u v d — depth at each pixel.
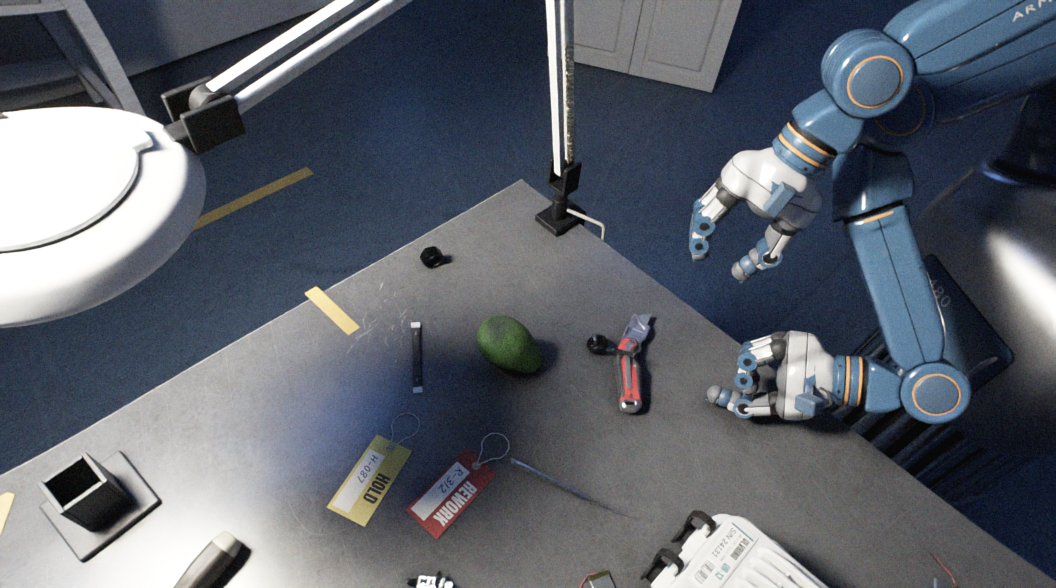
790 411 0.735
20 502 0.677
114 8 2.380
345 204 2.192
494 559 0.672
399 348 0.828
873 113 0.565
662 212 2.269
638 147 2.490
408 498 0.706
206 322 1.854
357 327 0.844
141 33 2.491
